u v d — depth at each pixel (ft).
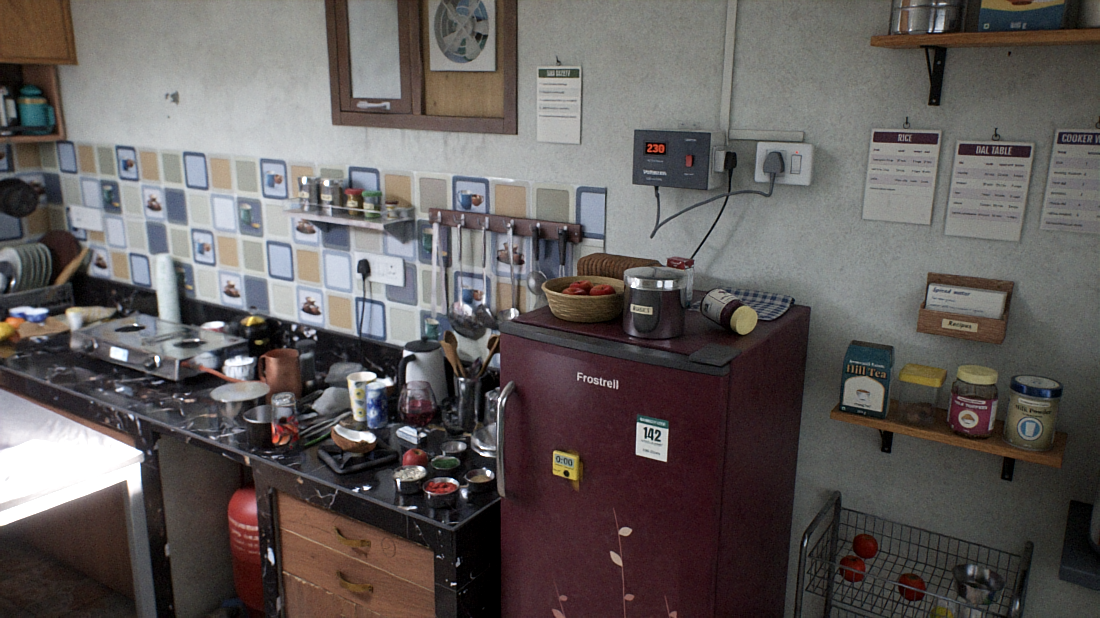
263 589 8.394
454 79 8.624
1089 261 5.940
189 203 11.363
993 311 6.211
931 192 6.369
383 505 7.143
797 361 6.810
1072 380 6.148
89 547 10.341
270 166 10.341
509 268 8.675
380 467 7.797
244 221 10.828
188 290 11.804
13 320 11.843
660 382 5.670
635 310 5.976
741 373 5.735
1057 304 6.098
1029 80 5.908
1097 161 5.780
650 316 5.933
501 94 8.350
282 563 8.249
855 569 6.268
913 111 6.338
